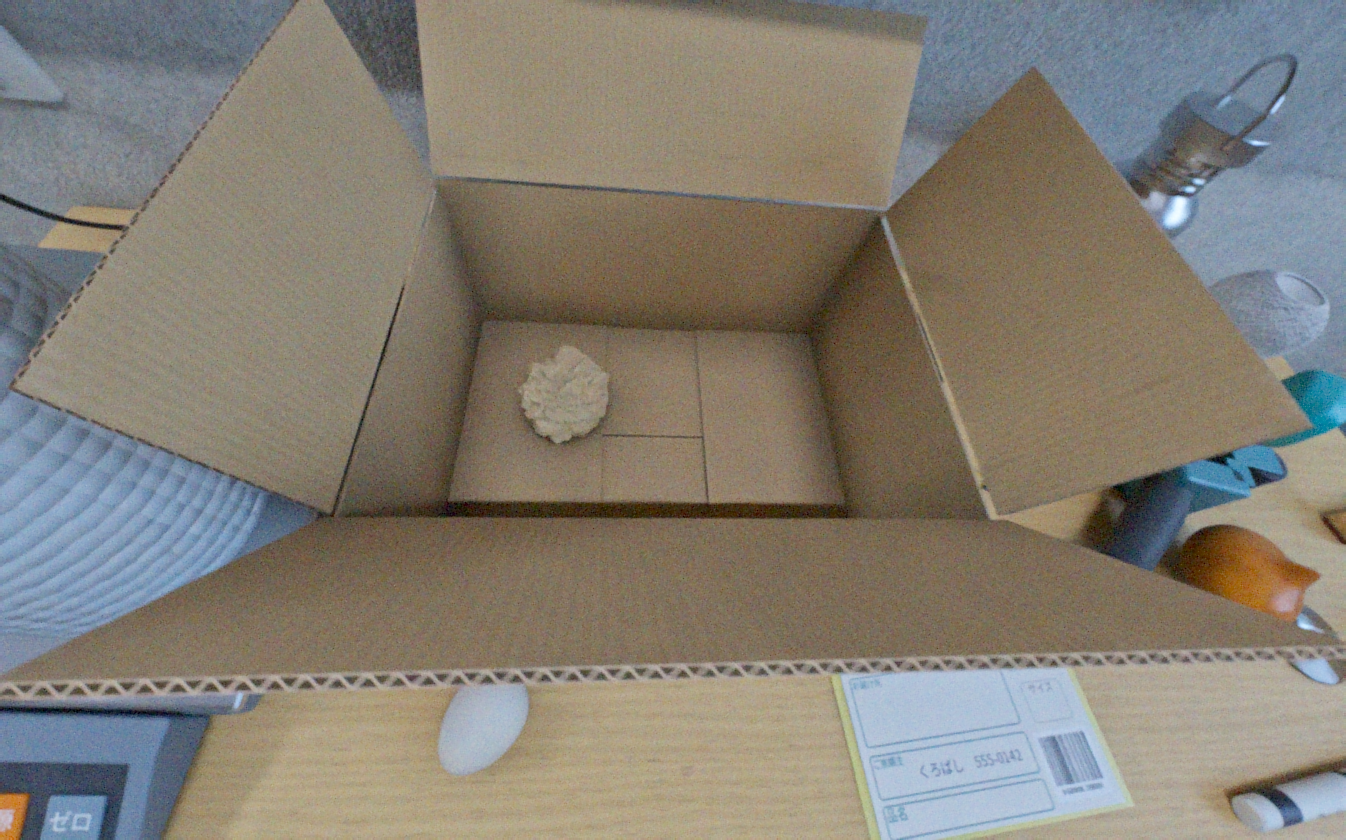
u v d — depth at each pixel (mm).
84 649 102
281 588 132
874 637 117
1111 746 318
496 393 392
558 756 285
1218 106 313
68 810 229
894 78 306
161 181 151
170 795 249
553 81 291
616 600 132
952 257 280
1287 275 467
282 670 97
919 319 299
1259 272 474
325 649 105
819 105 308
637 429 392
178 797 260
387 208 256
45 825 228
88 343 128
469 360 388
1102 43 348
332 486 203
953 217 284
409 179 278
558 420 347
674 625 120
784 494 374
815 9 289
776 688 314
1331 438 467
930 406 280
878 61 302
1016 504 225
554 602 129
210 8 325
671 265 375
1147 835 296
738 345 442
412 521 195
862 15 292
